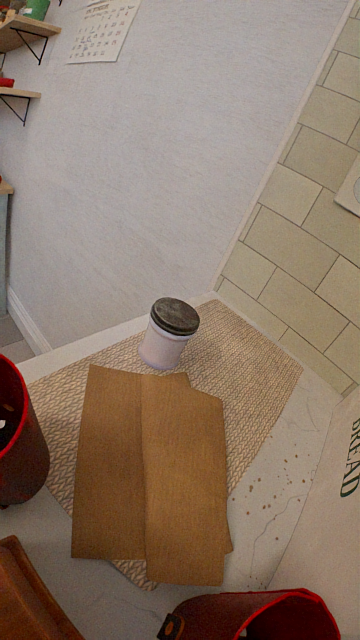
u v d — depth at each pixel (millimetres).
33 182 853
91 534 149
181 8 323
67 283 868
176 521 159
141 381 263
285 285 423
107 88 512
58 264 874
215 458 212
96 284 758
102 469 192
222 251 481
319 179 333
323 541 150
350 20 189
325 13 204
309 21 226
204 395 266
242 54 316
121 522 165
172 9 333
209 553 150
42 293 1030
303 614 88
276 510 217
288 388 360
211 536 159
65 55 558
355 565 103
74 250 785
